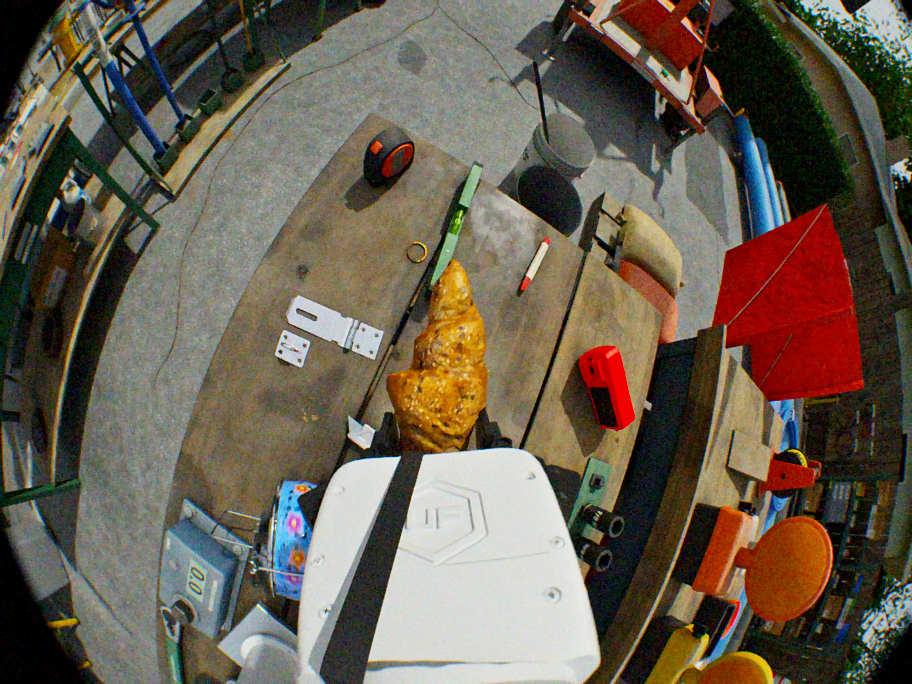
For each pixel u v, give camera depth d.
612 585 0.500
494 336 0.488
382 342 0.432
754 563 0.314
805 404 2.622
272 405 0.365
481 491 0.112
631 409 0.468
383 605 0.064
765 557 0.299
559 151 1.473
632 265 1.313
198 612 0.195
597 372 0.477
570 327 0.536
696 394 0.552
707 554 0.403
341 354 0.411
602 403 0.490
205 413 0.325
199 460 0.307
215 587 0.221
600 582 0.532
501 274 0.511
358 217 0.451
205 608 0.203
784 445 1.660
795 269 0.535
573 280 0.557
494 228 0.523
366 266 0.443
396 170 0.460
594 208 1.628
